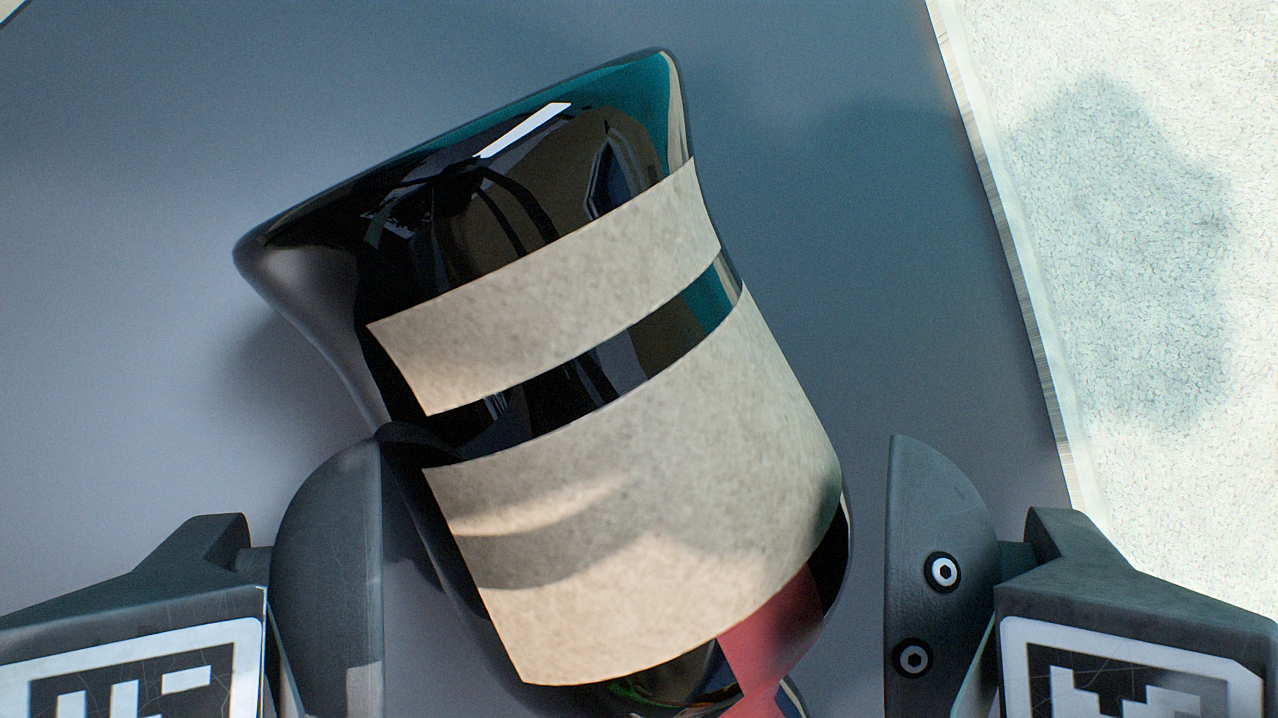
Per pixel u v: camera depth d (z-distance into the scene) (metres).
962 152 0.240
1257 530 0.257
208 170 0.132
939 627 0.082
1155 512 0.239
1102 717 0.063
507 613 0.095
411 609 0.133
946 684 0.083
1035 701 0.066
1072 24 0.284
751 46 0.204
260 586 0.067
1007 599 0.066
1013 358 0.230
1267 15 0.283
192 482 0.121
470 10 0.165
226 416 0.125
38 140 0.121
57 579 0.110
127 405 0.119
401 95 0.153
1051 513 0.092
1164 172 0.271
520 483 0.088
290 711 0.064
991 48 0.254
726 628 0.093
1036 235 0.243
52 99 0.123
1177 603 0.061
